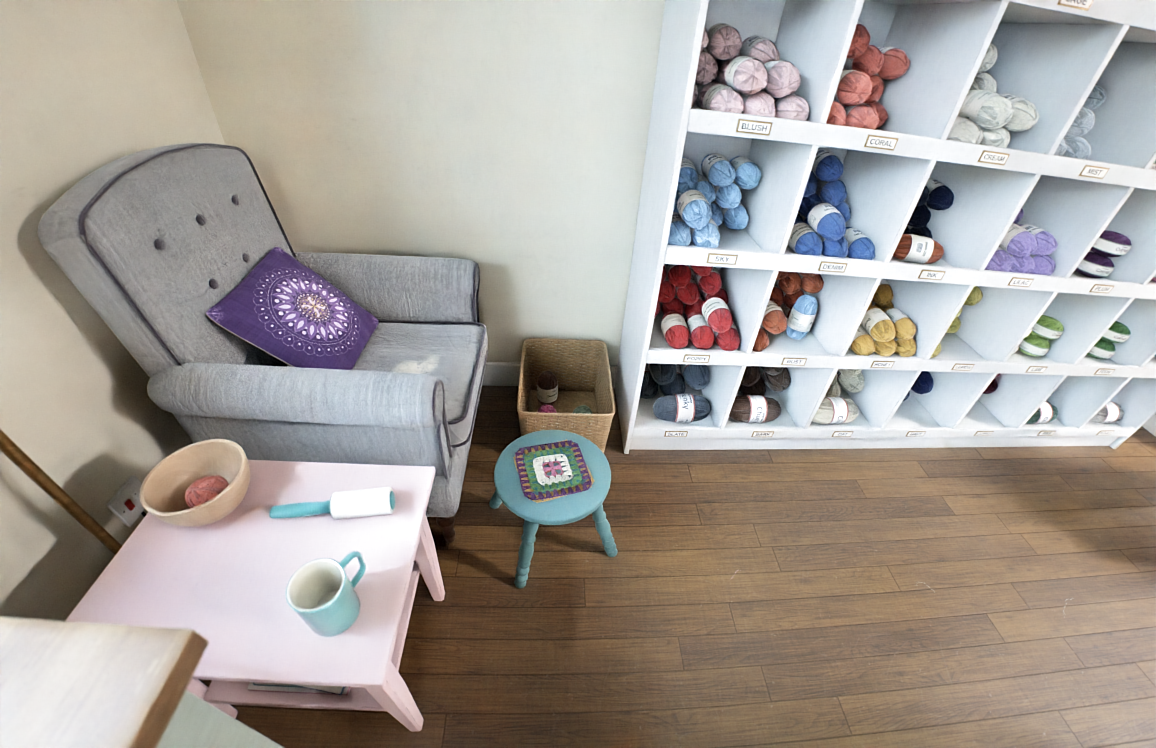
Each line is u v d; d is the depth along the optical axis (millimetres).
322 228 1404
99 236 723
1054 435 1649
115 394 921
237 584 677
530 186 1360
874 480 1540
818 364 1367
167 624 618
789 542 1333
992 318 1433
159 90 989
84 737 301
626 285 1584
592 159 1317
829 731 943
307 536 756
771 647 1088
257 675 581
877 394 1593
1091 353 1502
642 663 1049
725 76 983
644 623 1127
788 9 1053
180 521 687
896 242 1121
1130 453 1715
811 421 1627
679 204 1152
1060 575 1263
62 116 775
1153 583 1246
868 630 1126
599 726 939
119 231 755
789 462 1591
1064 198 1195
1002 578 1252
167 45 998
